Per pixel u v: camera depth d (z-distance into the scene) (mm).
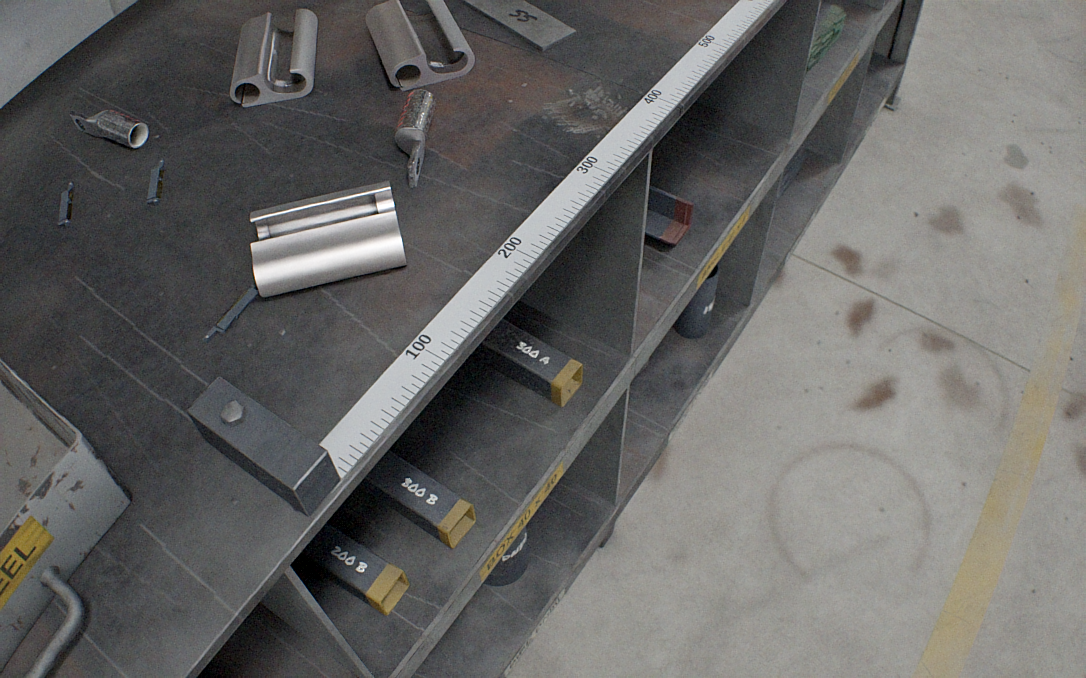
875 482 1461
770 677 1267
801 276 1737
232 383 536
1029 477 1454
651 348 1025
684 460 1495
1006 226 1826
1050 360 1606
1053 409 1538
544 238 603
